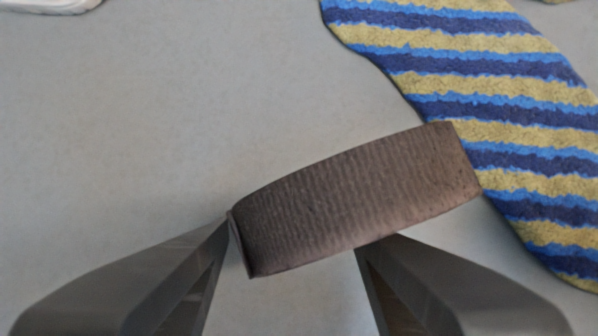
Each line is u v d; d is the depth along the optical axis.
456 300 0.075
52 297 0.076
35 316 0.070
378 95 0.204
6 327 0.189
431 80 0.196
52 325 0.068
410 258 0.098
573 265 0.179
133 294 0.078
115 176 0.200
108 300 0.076
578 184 0.186
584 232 0.181
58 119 0.206
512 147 0.189
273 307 0.188
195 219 0.196
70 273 0.193
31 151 0.204
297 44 0.210
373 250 0.117
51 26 0.216
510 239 0.190
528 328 0.068
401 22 0.202
